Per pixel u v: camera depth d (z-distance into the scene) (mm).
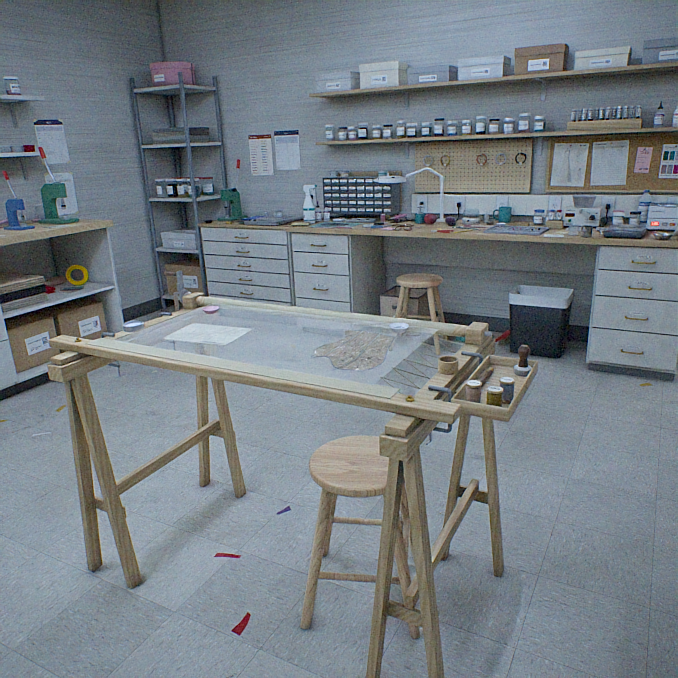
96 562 1911
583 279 3705
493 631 1613
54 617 1725
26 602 1787
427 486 2297
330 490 1528
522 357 1411
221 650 1588
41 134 3878
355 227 3785
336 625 1655
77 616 1725
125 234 4583
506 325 4028
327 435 2729
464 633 1611
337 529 2064
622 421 2745
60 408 3134
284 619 1683
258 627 1659
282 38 4183
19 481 2451
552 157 3567
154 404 3137
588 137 3440
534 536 1987
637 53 3221
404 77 3765
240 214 4670
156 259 4851
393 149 4039
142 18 4479
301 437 2720
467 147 3771
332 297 3951
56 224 3554
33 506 2273
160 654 1584
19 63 3695
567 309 3441
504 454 2504
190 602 1761
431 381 1347
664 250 2935
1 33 3576
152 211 4739
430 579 1274
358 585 1800
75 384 1643
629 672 1474
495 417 1216
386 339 1561
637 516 2067
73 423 1704
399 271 4293
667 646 1544
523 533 2004
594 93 3374
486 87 3639
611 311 3139
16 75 3687
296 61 4185
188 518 2160
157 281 4936
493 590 1758
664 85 3207
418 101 3862
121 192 4502
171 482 2398
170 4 4538
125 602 1771
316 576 1616
